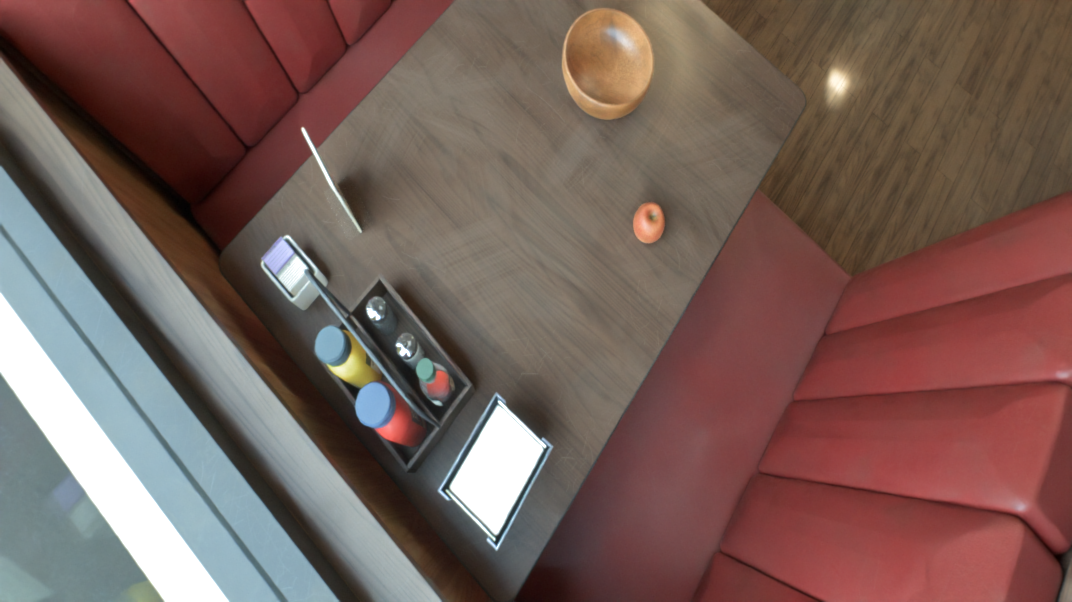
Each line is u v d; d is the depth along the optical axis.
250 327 0.913
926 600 0.600
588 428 0.820
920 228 1.848
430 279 0.863
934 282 0.940
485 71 0.981
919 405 0.792
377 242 0.873
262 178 1.200
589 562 1.038
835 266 1.280
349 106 1.266
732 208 0.947
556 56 1.003
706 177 0.960
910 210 1.865
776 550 0.885
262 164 1.210
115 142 1.014
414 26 1.345
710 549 1.074
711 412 1.139
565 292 0.877
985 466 0.636
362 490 0.743
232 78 1.081
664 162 0.961
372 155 0.915
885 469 0.781
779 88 1.028
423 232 0.884
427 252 0.875
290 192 0.883
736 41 1.050
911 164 1.918
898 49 2.060
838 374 1.035
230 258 0.844
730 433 1.132
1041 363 0.661
